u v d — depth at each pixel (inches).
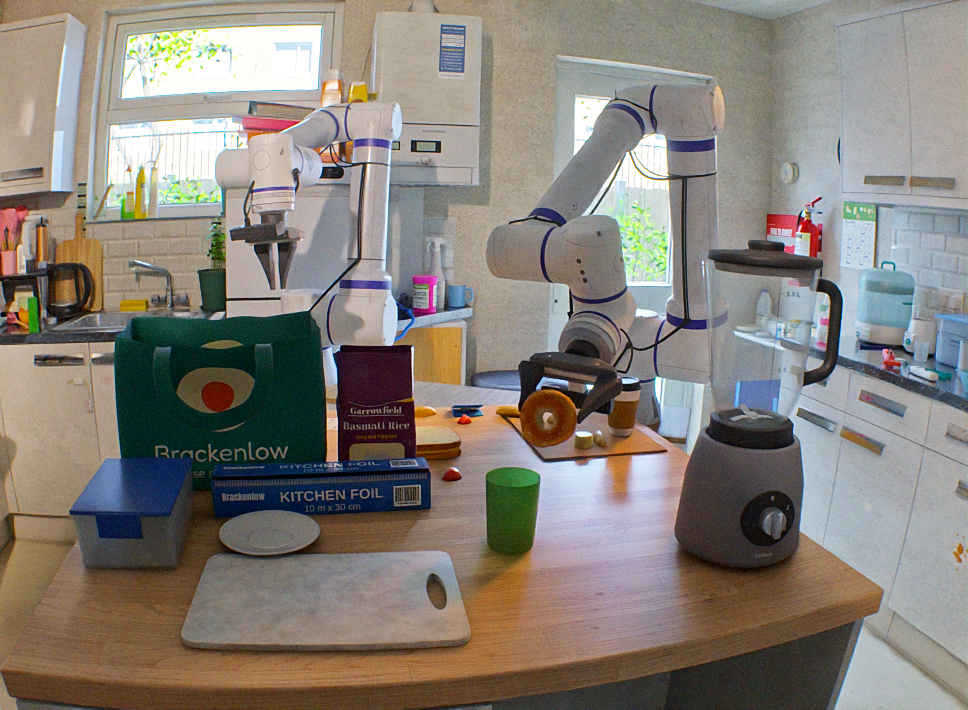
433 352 117.24
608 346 45.81
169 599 27.64
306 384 41.04
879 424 82.19
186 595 28.20
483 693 24.63
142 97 112.28
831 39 114.49
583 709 48.14
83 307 109.89
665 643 26.50
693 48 130.31
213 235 115.69
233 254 97.44
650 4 126.52
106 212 113.93
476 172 111.94
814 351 94.85
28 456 92.85
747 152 137.24
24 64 89.69
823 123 120.97
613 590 30.91
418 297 115.25
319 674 23.81
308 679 23.43
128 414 37.88
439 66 107.05
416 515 38.65
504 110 124.10
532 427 41.82
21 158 93.08
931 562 70.74
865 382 85.05
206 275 111.28
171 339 44.34
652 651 26.15
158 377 34.78
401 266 121.62
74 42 95.97
